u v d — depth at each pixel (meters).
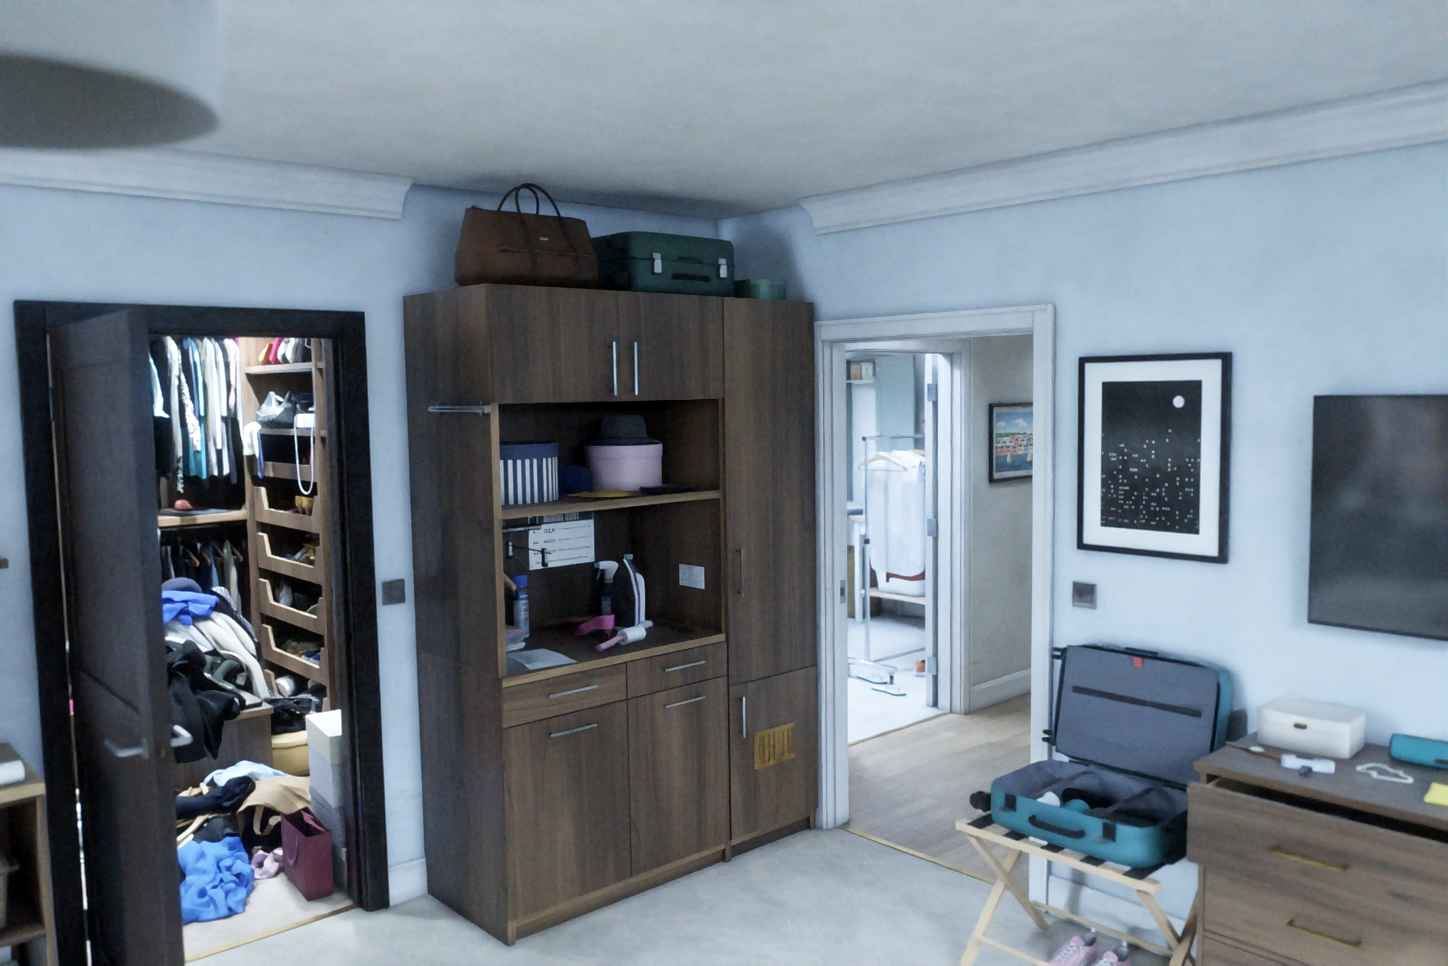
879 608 9.266
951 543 6.390
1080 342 3.755
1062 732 3.722
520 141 3.394
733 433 4.337
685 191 4.293
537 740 3.807
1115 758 3.576
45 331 3.300
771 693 4.545
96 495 3.017
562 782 3.884
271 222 3.721
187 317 3.542
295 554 6.587
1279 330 3.279
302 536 6.653
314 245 3.821
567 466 4.297
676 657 4.201
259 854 4.409
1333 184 3.143
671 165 3.794
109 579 2.968
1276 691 3.352
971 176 3.924
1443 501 2.944
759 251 4.847
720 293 4.395
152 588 2.690
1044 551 3.886
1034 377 3.871
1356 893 2.640
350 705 4.037
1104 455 3.699
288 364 5.891
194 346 6.334
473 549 3.786
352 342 3.908
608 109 3.028
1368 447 3.070
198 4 1.100
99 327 2.832
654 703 4.141
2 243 3.214
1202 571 3.497
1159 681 3.508
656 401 4.580
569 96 2.887
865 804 5.054
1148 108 3.096
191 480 6.585
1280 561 3.320
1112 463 3.680
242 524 6.752
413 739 4.158
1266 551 3.348
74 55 0.967
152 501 2.681
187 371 6.360
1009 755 5.692
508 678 3.719
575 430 4.555
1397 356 3.053
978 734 6.046
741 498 4.382
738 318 4.325
